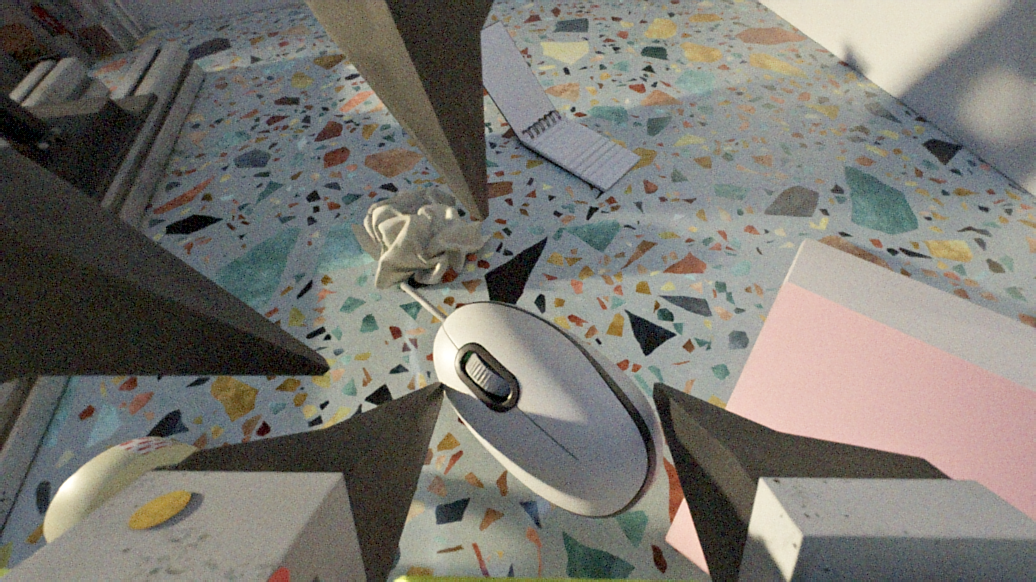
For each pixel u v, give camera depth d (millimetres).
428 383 240
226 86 453
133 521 56
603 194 325
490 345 118
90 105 326
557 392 109
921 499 58
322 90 438
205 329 62
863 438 205
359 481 71
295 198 340
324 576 60
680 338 249
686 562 185
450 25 66
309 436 82
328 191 343
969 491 60
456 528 197
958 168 323
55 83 396
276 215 329
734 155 345
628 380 126
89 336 51
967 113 329
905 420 208
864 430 207
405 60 66
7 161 53
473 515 199
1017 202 300
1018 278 262
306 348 87
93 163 305
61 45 1215
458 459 215
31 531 205
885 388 218
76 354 50
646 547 189
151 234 323
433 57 67
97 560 51
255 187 350
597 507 106
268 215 329
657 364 240
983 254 274
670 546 188
